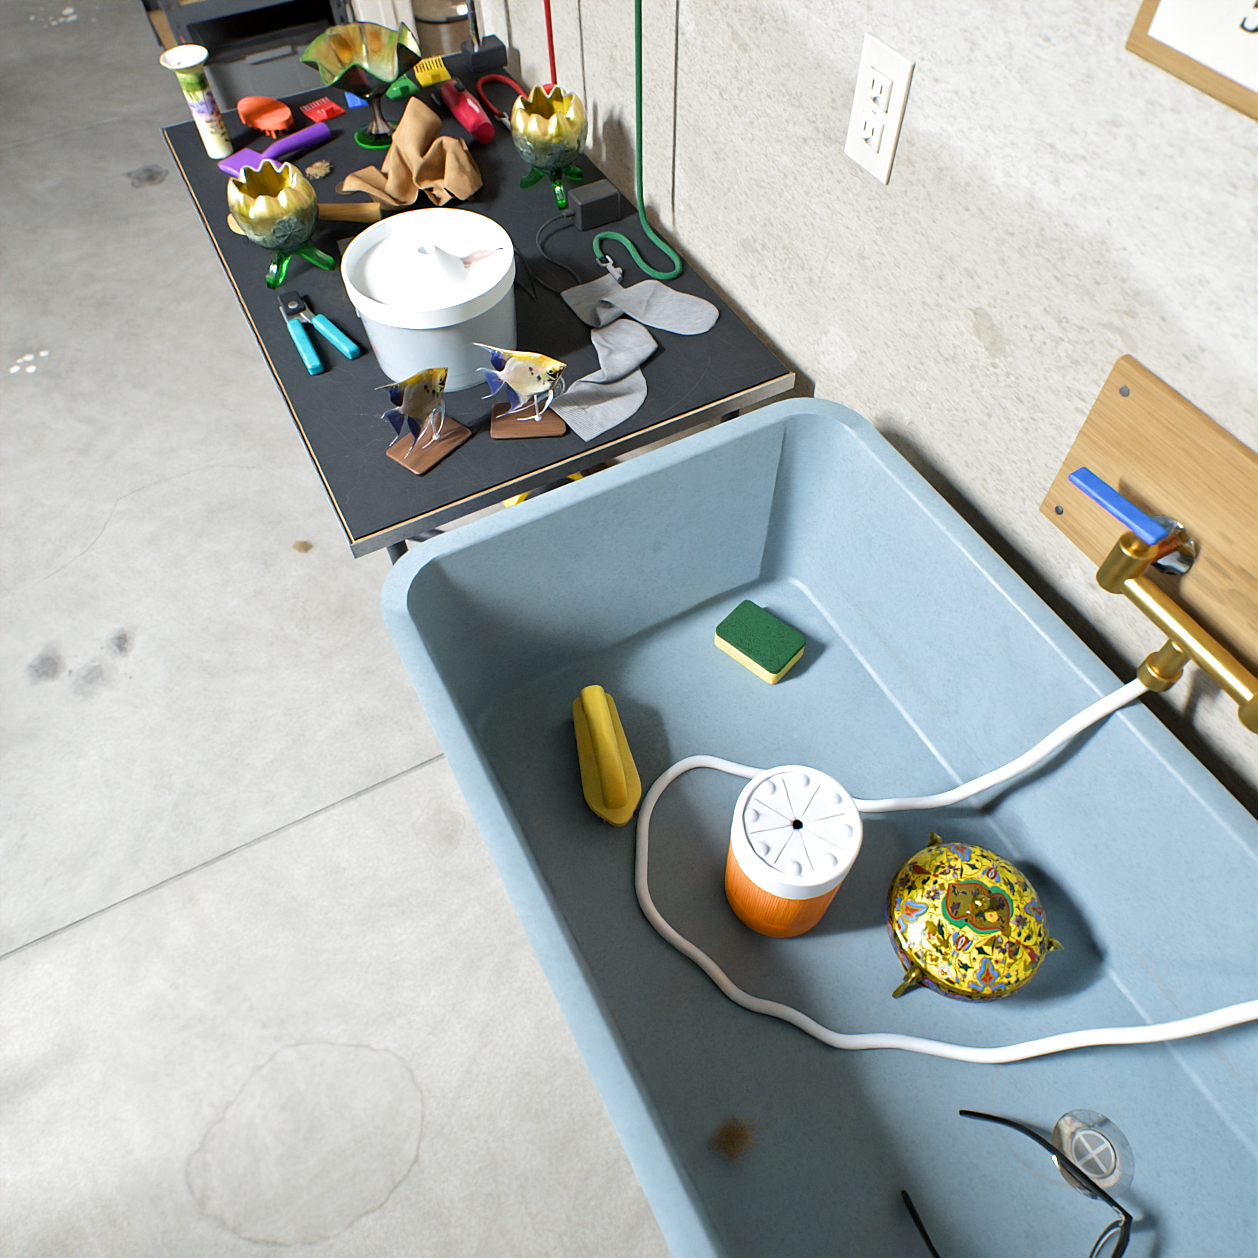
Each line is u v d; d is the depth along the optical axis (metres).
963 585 0.904
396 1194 1.328
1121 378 0.745
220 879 1.596
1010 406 0.888
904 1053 0.872
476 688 1.056
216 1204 1.325
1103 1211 0.798
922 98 0.832
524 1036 1.445
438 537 0.905
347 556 1.999
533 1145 1.360
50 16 3.527
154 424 2.242
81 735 1.761
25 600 1.946
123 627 1.902
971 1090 0.853
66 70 3.278
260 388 2.310
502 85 1.578
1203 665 0.710
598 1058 0.637
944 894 0.857
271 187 1.245
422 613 0.905
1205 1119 0.837
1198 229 0.652
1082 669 0.808
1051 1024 0.884
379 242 1.137
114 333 2.442
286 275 1.283
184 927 1.550
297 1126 1.379
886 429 1.086
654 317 1.214
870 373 1.070
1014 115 0.752
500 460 1.074
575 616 1.060
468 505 1.047
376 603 1.926
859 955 0.923
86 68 3.284
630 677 1.112
